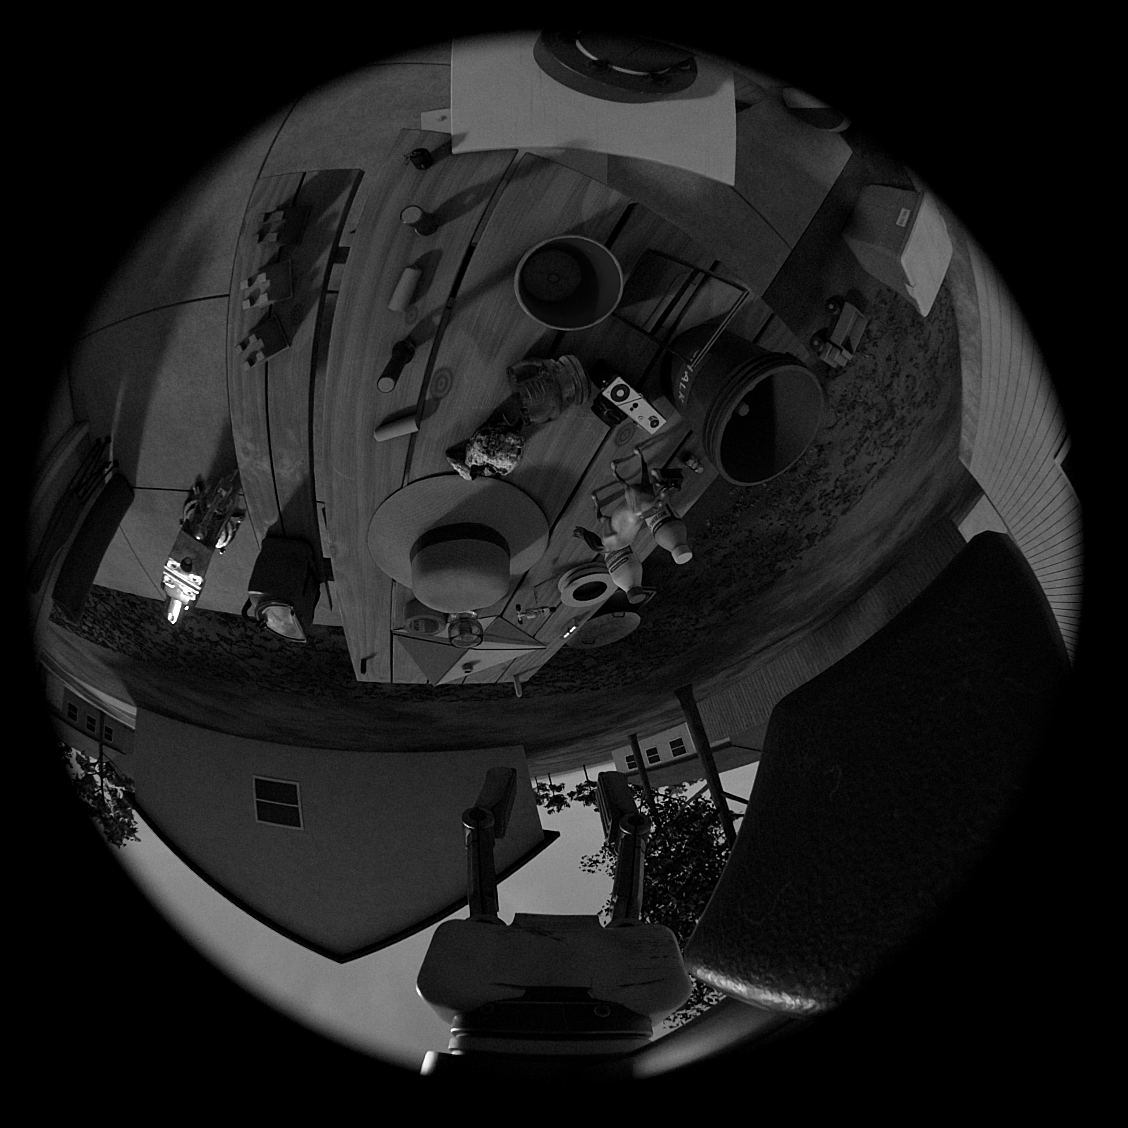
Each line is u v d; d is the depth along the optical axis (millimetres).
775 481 1861
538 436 494
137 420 499
